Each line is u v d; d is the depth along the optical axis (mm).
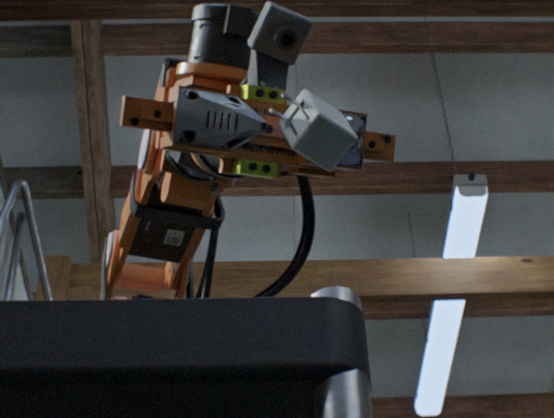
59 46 4347
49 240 4896
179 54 4374
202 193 949
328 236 4937
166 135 783
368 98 4639
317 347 501
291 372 495
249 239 4929
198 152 796
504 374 5327
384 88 4621
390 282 3446
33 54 4350
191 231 1072
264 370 495
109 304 515
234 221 4885
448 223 3658
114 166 4729
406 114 4679
